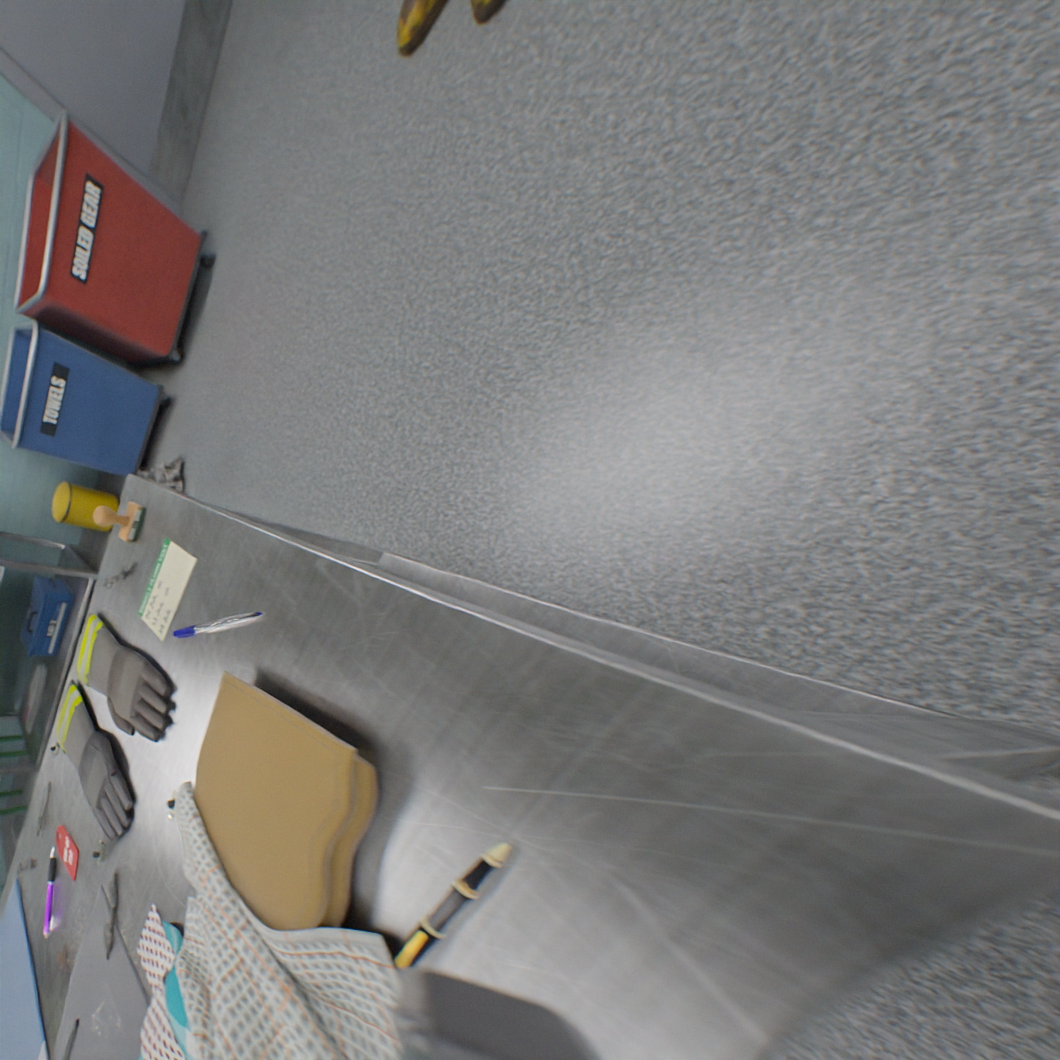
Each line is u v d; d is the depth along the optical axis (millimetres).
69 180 1709
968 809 194
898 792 201
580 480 944
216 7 2176
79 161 1705
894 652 720
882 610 727
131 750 640
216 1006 387
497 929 280
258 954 367
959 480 710
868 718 389
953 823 195
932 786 197
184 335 2245
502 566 1019
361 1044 339
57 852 830
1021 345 707
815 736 211
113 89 2113
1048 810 187
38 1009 812
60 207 1723
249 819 392
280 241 1739
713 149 915
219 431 1914
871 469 746
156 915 549
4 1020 948
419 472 1185
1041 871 188
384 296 1343
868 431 753
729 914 224
